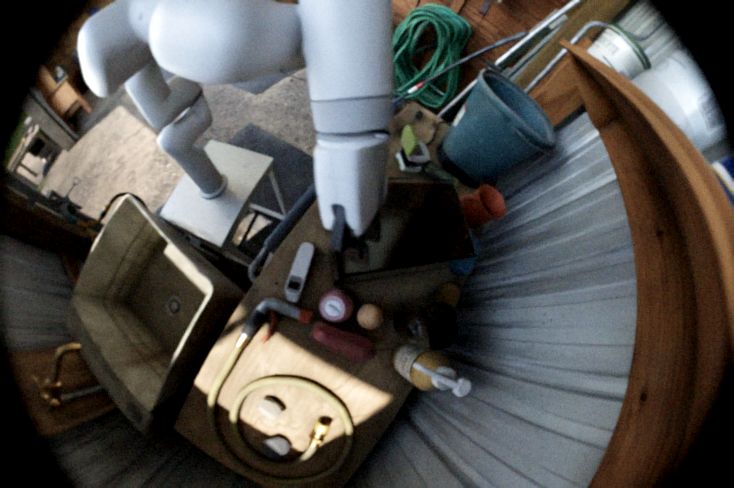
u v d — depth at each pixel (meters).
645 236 0.144
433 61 1.111
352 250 0.268
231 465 0.321
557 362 0.241
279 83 1.720
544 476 0.126
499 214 0.571
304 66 0.157
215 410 0.362
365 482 0.394
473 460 0.243
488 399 0.327
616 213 0.236
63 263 0.374
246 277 1.239
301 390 0.433
